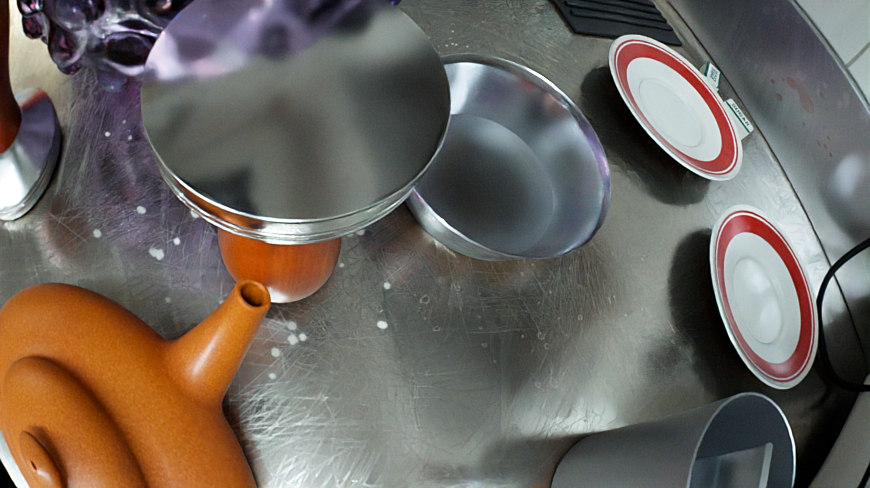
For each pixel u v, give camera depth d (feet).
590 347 0.569
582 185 0.630
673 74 1.002
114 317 0.234
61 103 0.376
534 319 0.557
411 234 0.546
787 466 0.328
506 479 0.427
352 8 0.281
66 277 0.301
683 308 0.678
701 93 1.009
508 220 0.604
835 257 0.997
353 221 0.217
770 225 0.841
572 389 0.524
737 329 0.652
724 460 0.259
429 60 0.285
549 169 0.677
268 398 0.371
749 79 1.174
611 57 0.868
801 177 1.076
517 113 0.679
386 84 0.259
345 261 0.491
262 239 0.204
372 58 0.265
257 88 0.219
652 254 0.709
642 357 0.594
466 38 0.787
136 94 0.452
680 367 0.612
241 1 0.244
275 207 0.192
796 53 1.033
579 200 0.619
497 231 0.587
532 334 0.544
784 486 0.314
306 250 0.346
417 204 0.488
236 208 0.183
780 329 0.741
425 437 0.421
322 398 0.398
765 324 0.730
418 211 0.508
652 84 0.964
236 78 0.216
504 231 0.592
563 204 0.638
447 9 0.810
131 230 0.377
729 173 0.856
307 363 0.411
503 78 0.651
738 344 0.619
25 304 0.172
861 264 0.925
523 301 0.564
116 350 0.214
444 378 0.468
